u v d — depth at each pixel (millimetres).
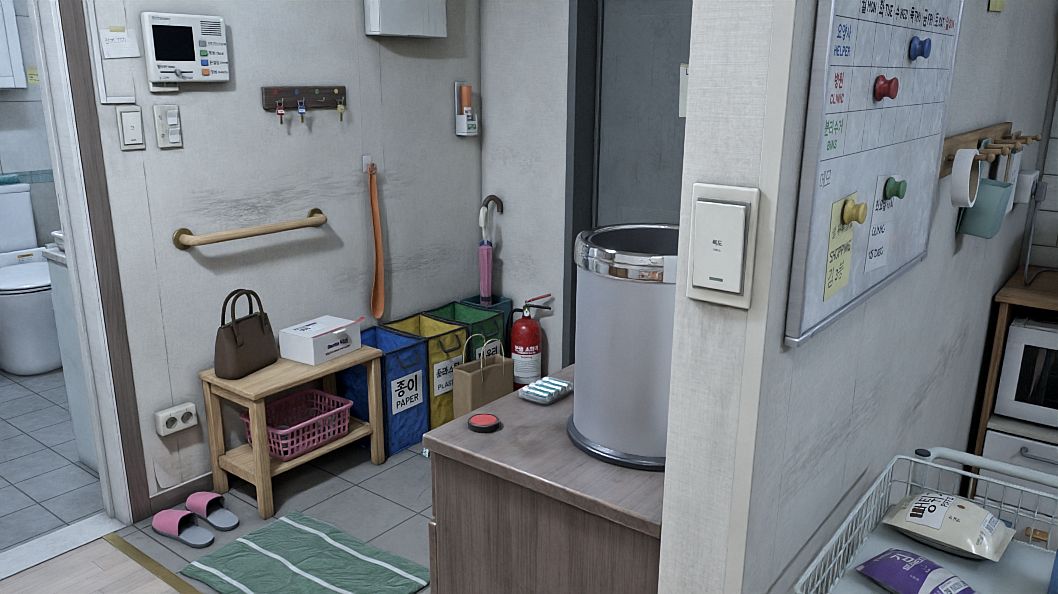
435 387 3136
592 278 1067
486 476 1134
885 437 1349
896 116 1011
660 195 3226
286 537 2466
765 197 780
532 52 3261
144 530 2507
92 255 2298
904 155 1075
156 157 2403
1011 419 2138
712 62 786
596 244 1160
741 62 768
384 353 2881
